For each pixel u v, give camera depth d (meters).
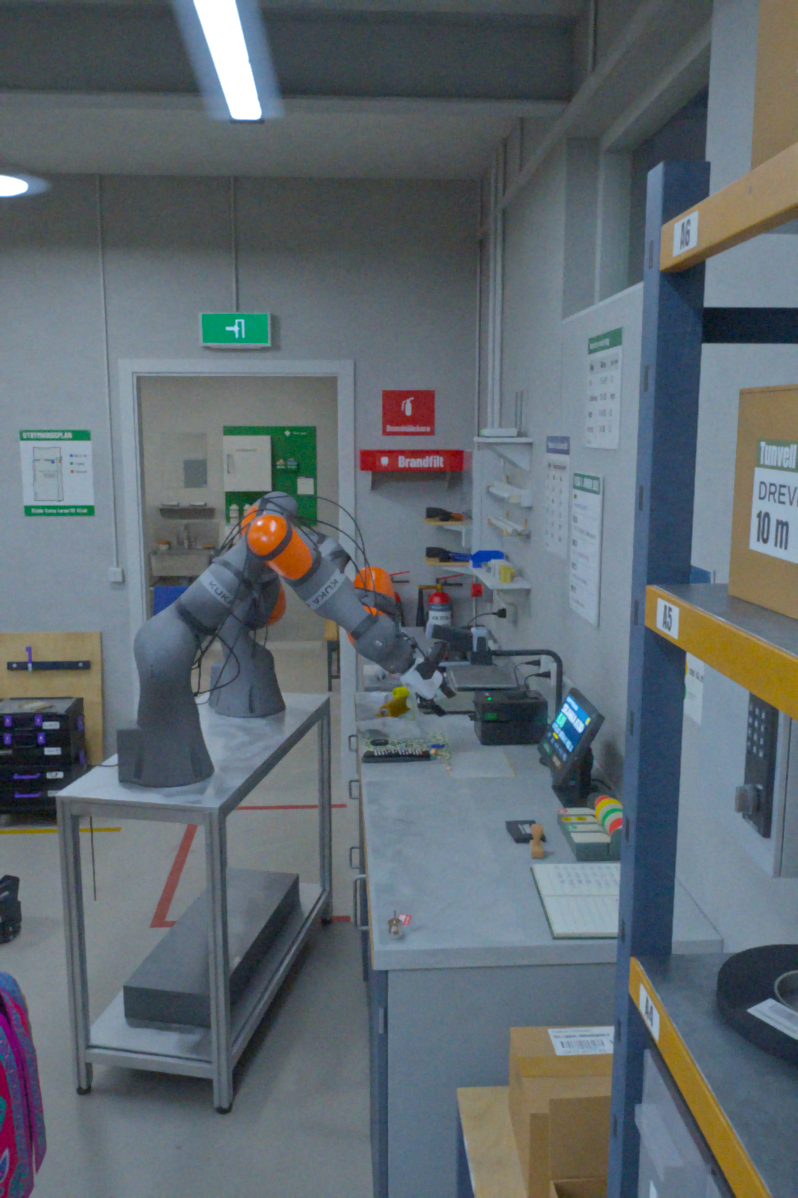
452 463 4.641
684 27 2.185
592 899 1.969
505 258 4.112
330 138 4.059
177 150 4.234
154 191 4.652
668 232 0.777
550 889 2.012
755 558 0.740
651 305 0.820
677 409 0.822
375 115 3.761
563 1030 1.705
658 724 0.867
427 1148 1.884
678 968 0.878
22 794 4.593
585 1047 1.658
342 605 2.718
